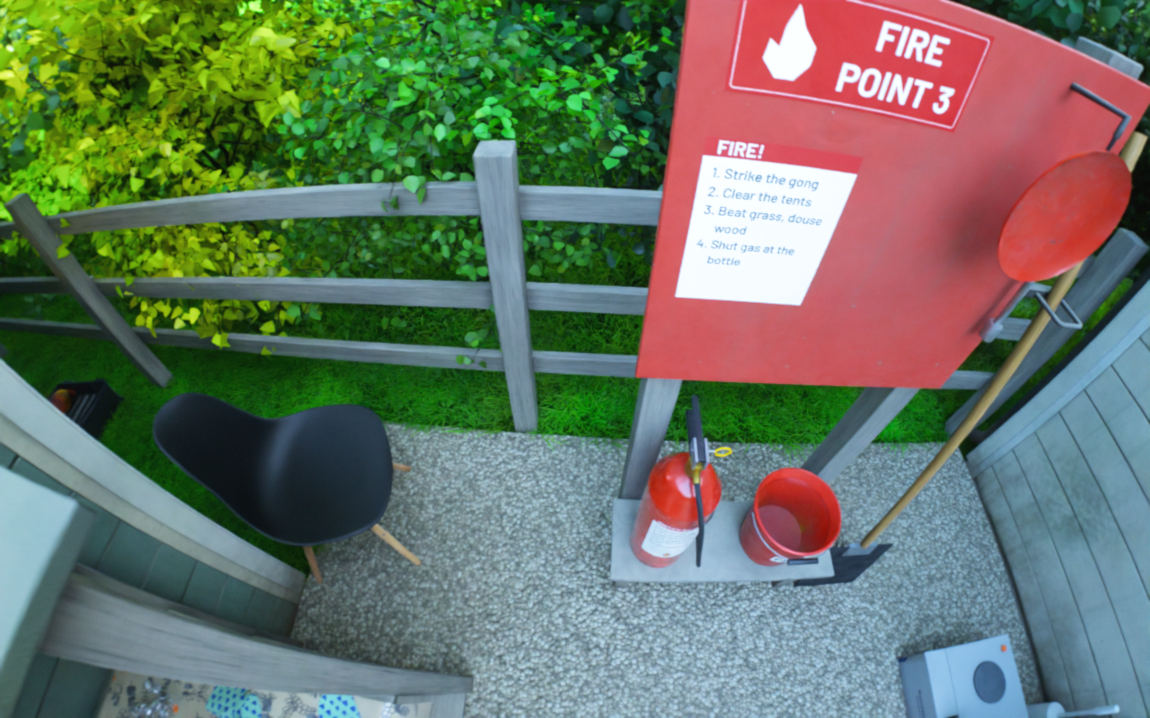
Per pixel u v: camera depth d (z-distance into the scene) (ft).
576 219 3.780
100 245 4.497
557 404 6.090
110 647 0.620
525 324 4.423
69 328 5.494
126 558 2.195
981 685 3.121
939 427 5.822
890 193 1.638
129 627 0.682
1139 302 2.929
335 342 5.332
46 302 7.501
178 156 4.321
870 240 1.823
